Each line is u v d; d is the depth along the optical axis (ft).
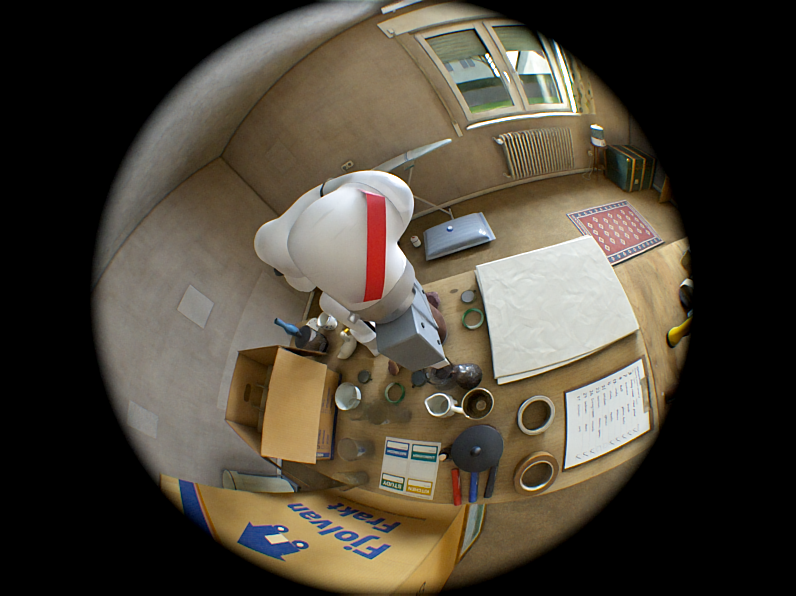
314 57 2.230
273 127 4.361
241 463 3.226
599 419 0.628
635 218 2.109
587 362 0.976
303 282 1.110
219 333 4.561
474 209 6.446
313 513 1.001
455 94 3.675
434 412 1.438
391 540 0.690
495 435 0.880
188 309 3.648
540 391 1.144
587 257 1.284
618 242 2.561
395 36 1.746
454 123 4.453
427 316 0.752
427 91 3.622
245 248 6.096
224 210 5.208
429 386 1.722
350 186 0.461
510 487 0.771
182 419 2.245
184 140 1.644
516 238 4.853
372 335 2.099
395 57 2.540
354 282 0.468
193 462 1.743
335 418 1.967
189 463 1.595
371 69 2.962
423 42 1.981
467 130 4.641
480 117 4.237
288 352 1.707
